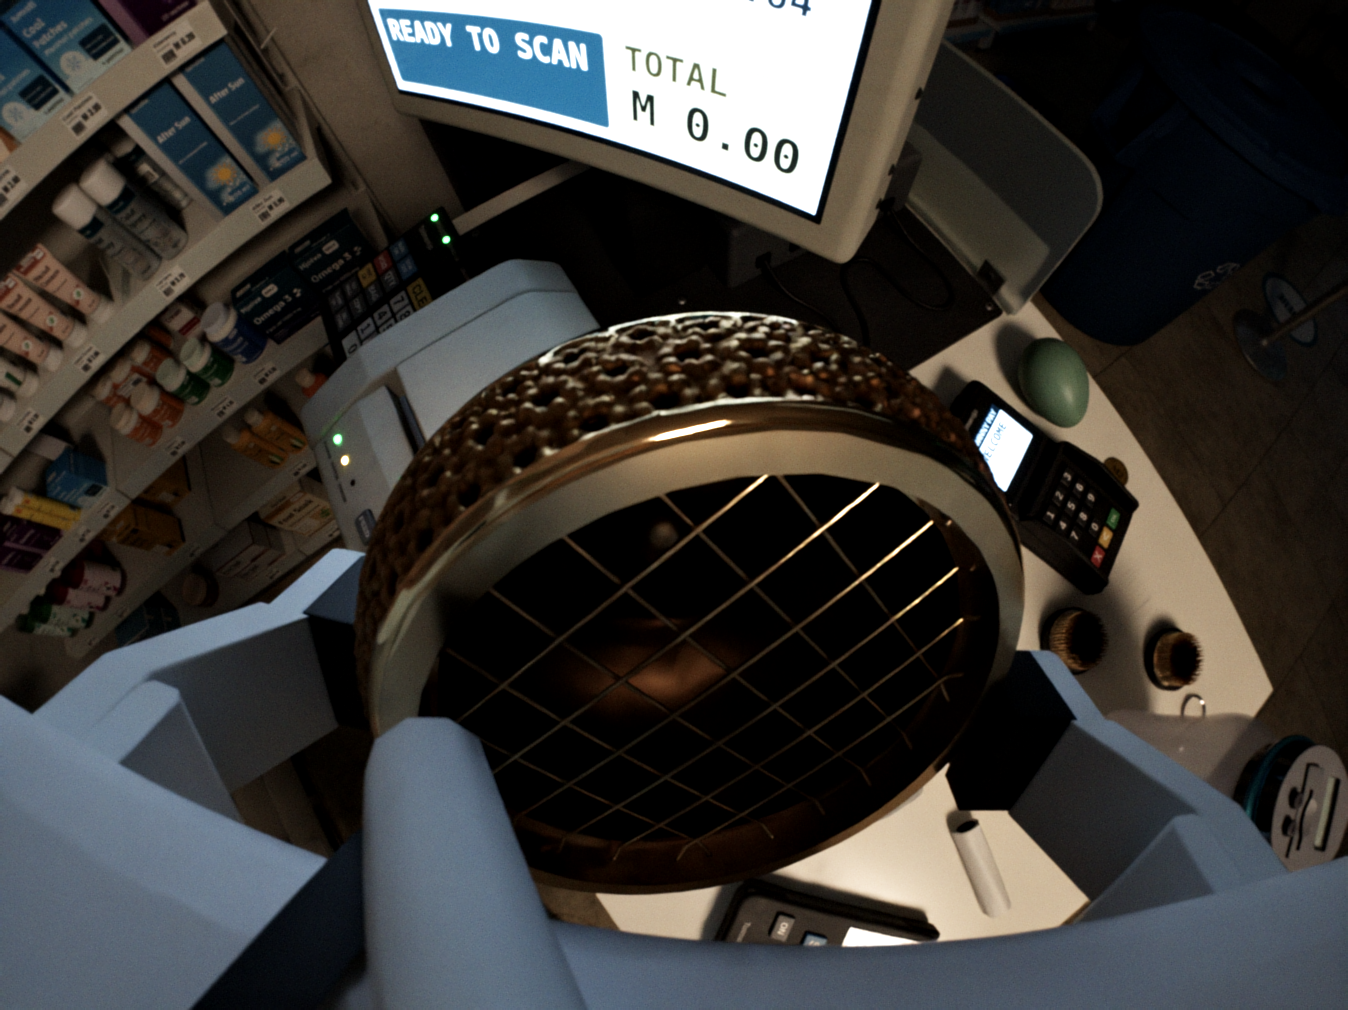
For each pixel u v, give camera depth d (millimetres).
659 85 203
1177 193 919
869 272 463
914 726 68
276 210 558
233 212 532
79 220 392
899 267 464
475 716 73
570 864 61
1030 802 61
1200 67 753
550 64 215
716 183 240
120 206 417
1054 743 59
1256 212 808
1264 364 1455
